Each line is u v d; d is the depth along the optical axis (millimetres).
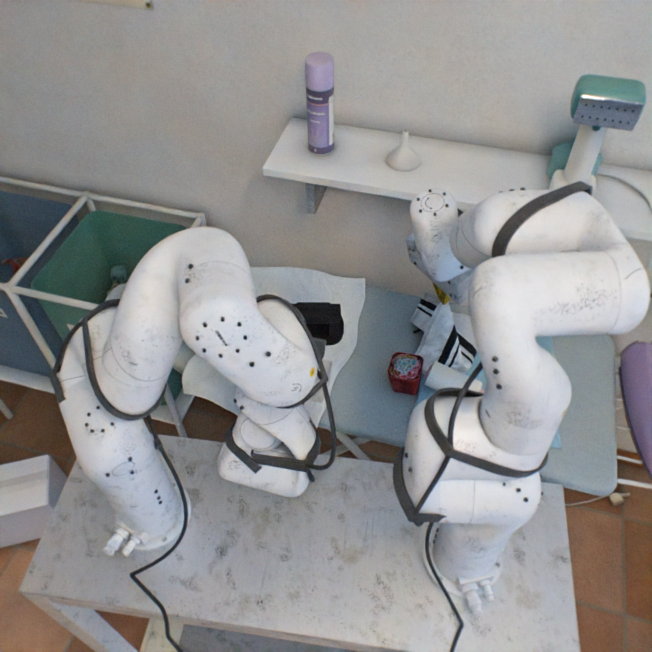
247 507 1065
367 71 1303
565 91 1219
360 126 1407
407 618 948
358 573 992
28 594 986
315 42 1287
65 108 1612
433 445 684
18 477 1866
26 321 1659
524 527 1037
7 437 2188
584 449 1165
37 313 1743
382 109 1359
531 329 596
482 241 690
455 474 696
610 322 601
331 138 1315
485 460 675
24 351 1881
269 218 1704
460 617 932
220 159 1595
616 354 1329
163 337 721
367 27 1233
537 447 664
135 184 1751
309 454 876
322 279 1455
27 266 1614
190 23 1333
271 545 1022
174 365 1309
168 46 1390
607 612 1795
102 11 1371
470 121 1322
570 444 1172
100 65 1480
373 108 1363
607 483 1121
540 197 677
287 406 751
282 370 697
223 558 1010
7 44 1510
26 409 2261
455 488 759
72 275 1778
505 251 672
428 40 1219
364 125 1402
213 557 1011
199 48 1372
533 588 974
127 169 1715
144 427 850
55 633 1776
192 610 959
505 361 587
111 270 1910
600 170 1291
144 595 974
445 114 1326
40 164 1798
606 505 2002
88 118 1616
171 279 723
